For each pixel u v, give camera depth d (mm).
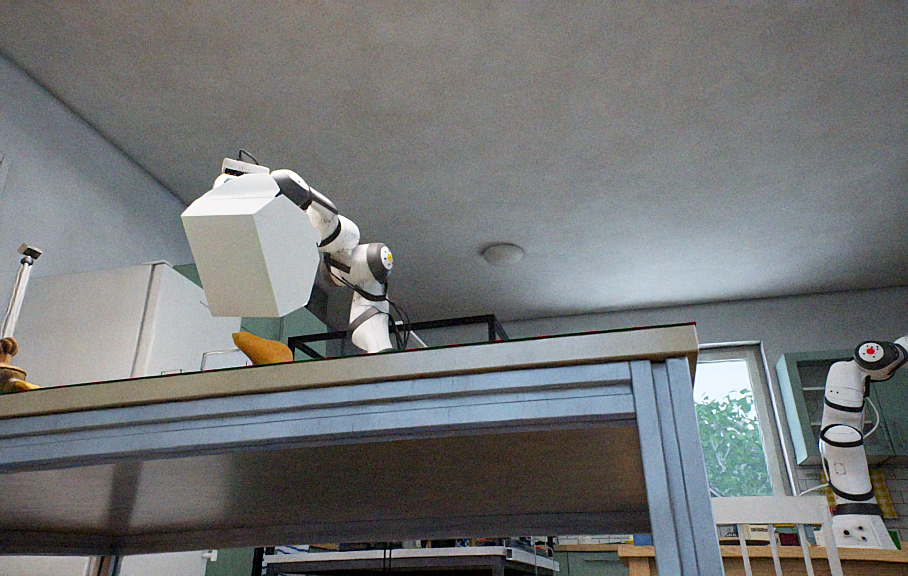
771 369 5319
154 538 2039
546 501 1563
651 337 628
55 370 2750
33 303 2908
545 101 3313
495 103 3320
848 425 2518
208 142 3591
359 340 1955
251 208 1201
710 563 557
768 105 3382
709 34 2953
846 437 2386
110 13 2832
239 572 3222
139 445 734
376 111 3366
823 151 3739
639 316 5712
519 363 650
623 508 1680
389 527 1878
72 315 2839
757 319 5489
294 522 1891
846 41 3024
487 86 3211
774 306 5499
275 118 3414
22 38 2971
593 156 3730
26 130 3105
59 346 2792
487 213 4265
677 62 3097
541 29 2902
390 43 2963
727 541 2398
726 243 4678
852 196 4161
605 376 635
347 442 718
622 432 916
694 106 3372
